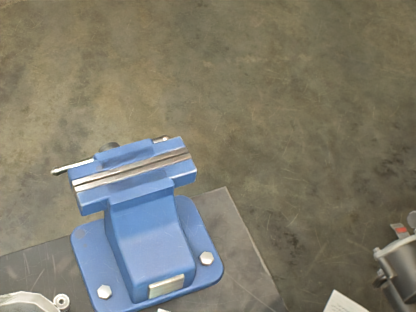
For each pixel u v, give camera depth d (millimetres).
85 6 2291
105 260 845
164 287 785
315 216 1862
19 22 2254
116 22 2251
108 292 814
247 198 1893
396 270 878
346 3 2295
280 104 2067
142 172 783
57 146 1989
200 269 838
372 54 2173
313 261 1791
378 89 2097
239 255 863
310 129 2017
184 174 782
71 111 2057
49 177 1933
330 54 2174
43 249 869
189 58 2166
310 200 1889
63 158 1967
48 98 2084
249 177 1930
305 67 2145
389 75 2127
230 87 2103
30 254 865
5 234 1838
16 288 841
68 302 799
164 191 776
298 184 1916
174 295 822
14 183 1923
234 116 2044
